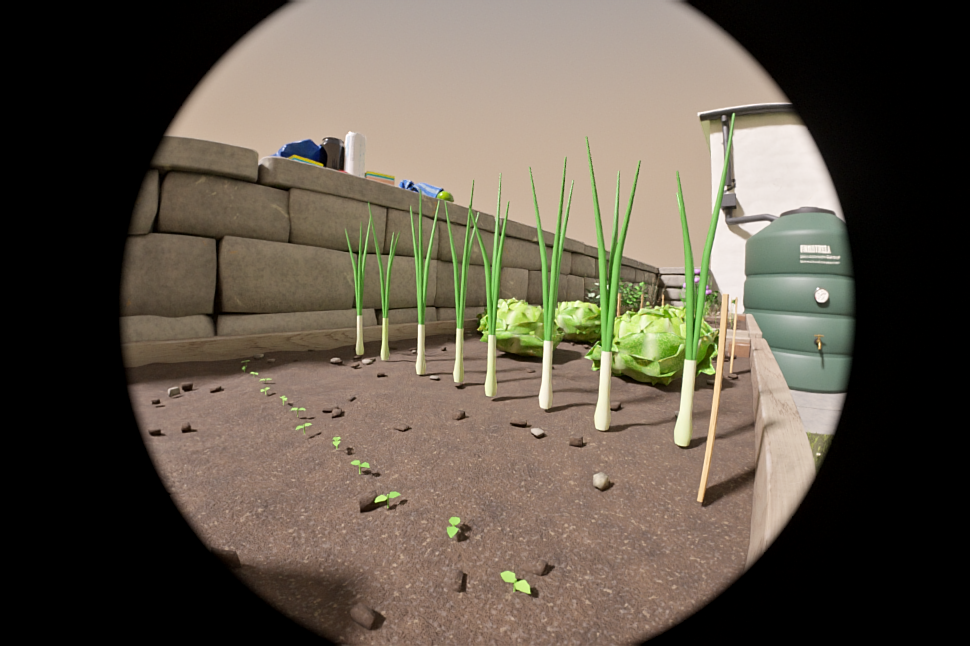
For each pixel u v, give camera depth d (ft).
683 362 1.333
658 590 0.392
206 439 0.783
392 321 2.775
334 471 0.709
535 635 0.333
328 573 0.428
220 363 1.609
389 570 0.431
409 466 0.739
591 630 0.334
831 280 5.324
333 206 2.303
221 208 1.771
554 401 1.220
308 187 2.140
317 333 2.135
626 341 1.434
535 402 1.234
